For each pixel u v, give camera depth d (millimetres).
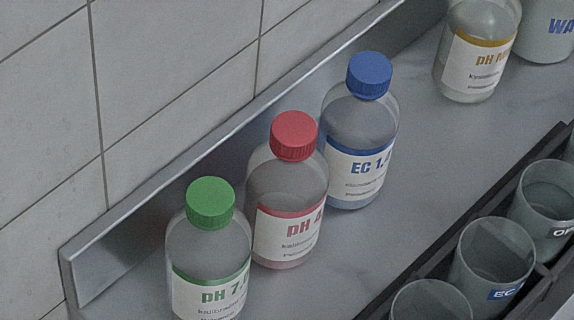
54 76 648
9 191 691
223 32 771
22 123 654
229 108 856
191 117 817
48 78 645
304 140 763
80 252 785
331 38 917
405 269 879
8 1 571
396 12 943
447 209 919
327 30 901
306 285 871
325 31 899
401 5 942
